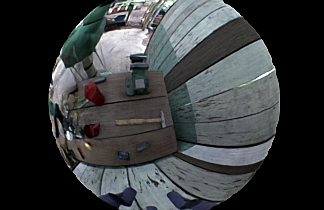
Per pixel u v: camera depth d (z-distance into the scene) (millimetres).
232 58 280
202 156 395
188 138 715
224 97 388
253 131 189
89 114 370
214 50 371
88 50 221
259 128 145
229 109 362
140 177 281
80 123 315
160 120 541
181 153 505
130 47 1507
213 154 363
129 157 393
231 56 281
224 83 374
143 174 314
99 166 288
